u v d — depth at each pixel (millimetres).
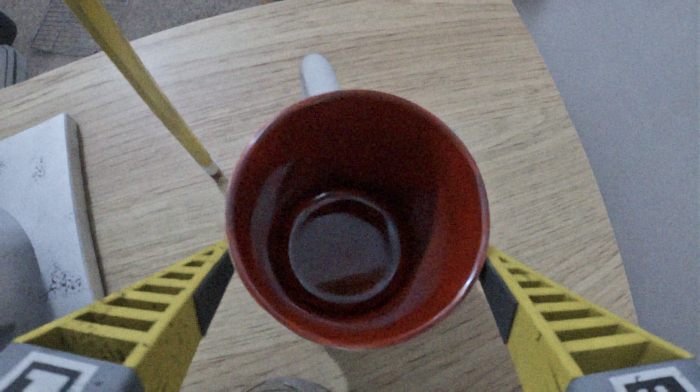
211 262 111
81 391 55
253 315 201
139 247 203
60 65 1123
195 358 192
